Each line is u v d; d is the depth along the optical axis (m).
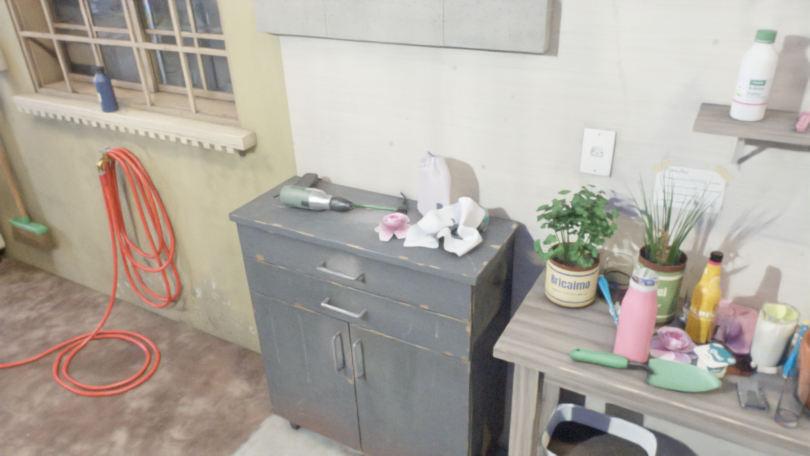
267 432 2.213
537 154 1.561
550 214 1.412
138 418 2.299
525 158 1.582
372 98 1.738
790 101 1.233
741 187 1.351
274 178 2.087
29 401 2.402
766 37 1.121
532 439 1.502
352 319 1.712
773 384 1.237
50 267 3.257
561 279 1.460
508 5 1.378
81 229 2.908
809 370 1.129
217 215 2.336
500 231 1.610
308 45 1.767
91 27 2.243
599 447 1.616
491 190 1.677
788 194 1.310
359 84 1.739
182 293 2.711
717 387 1.201
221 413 2.306
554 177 1.565
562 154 1.527
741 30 1.220
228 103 2.229
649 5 1.282
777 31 1.122
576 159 1.514
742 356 1.315
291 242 1.696
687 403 1.199
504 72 1.507
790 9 1.166
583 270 1.432
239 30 1.872
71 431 2.252
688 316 1.356
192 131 2.084
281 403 2.096
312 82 1.820
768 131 1.135
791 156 1.275
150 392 2.422
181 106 2.216
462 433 1.694
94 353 2.654
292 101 1.892
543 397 1.765
